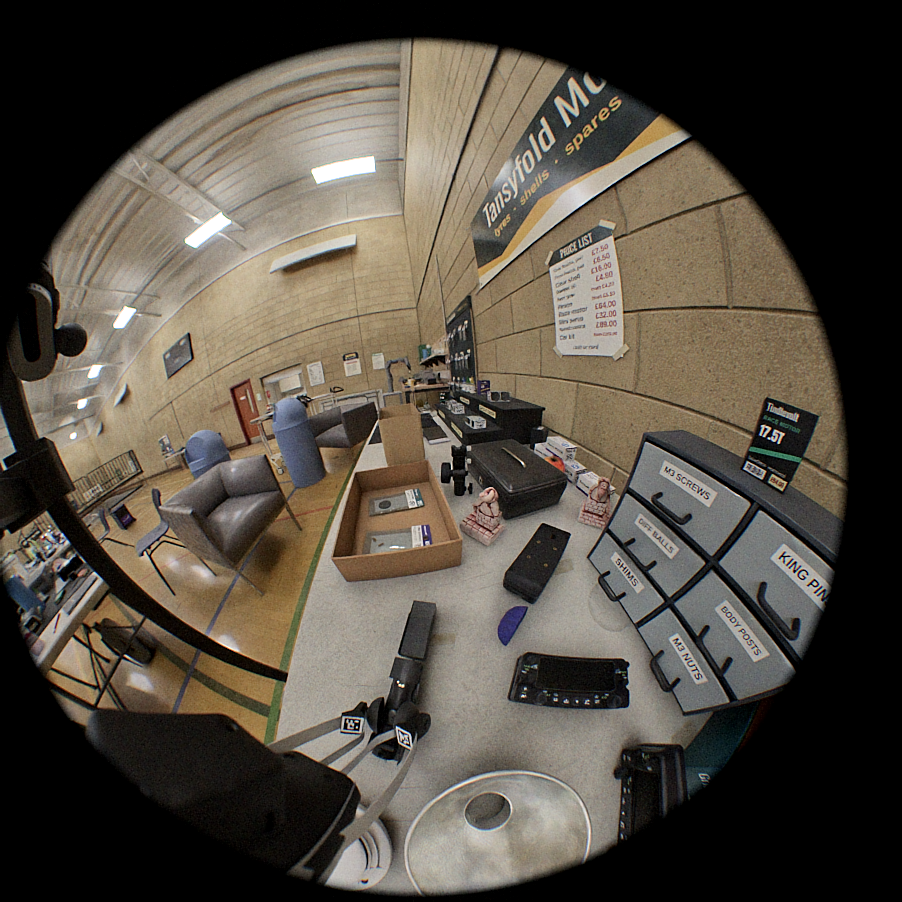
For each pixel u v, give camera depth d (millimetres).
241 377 4044
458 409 911
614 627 130
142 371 2625
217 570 966
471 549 324
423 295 2790
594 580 204
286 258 2552
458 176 425
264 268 2657
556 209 200
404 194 1756
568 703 69
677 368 161
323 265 3014
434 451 731
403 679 122
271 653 548
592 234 175
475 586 257
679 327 119
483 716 95
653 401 250
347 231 2581
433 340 2838
